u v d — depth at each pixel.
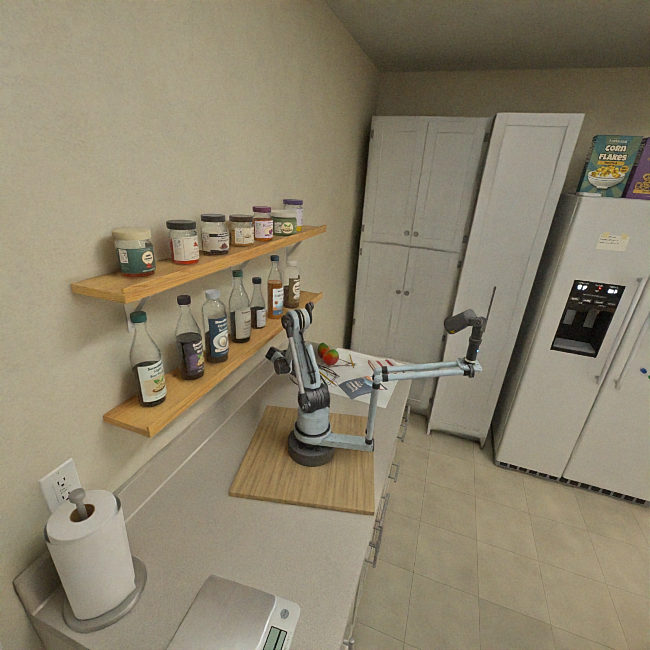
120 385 0.857
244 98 1.099
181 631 0.702
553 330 1.947
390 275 2.492
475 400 2.446
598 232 1.719
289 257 1.626
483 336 2.268
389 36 1.811
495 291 2.145
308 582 0.820
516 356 2.370
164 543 0.883
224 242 0.966
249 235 1.097
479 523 2.020
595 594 1.703
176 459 1.085
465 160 2.088
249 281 1.332
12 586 0.700
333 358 1.703
